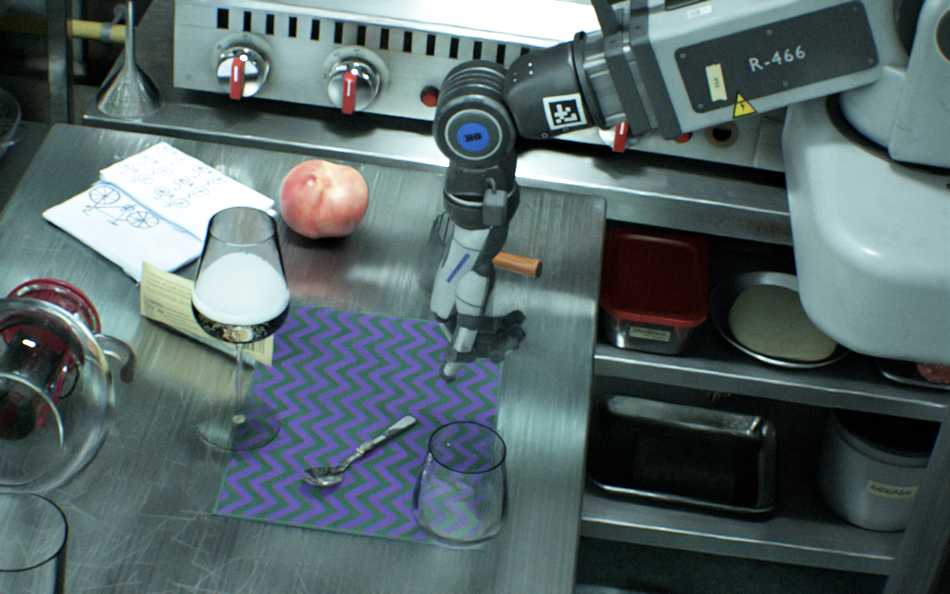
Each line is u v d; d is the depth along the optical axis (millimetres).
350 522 1509
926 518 1830
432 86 2015
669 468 2364
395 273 1824
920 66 1250
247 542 1479
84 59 3299
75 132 1992
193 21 1997
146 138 1995
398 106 2036
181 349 1685
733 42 1301
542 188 1990
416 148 2033
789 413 2580
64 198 1879
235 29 1998
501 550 1503
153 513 1495
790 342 2227
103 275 1771
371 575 1463
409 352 1713
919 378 2213
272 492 1529
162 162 1929
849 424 2311
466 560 1489
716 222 2016
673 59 1316
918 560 1843
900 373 2218
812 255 1264
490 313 1784
